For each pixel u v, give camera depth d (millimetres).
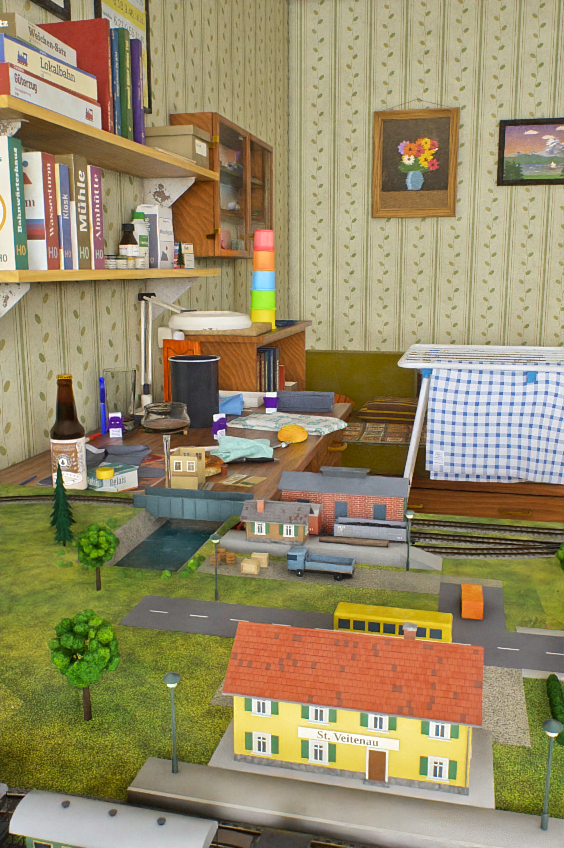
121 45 1659
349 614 742
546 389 2030
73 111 1465
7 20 1279
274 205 3745
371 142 3880
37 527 1095
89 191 1564
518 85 3671
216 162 2402
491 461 2108
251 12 3226
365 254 3993
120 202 2105
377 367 3916
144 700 654
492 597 856
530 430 2051
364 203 3945
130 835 428
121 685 678
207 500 1153
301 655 550
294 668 544
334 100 3883
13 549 1009
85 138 1543
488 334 3923
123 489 1442
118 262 1765
